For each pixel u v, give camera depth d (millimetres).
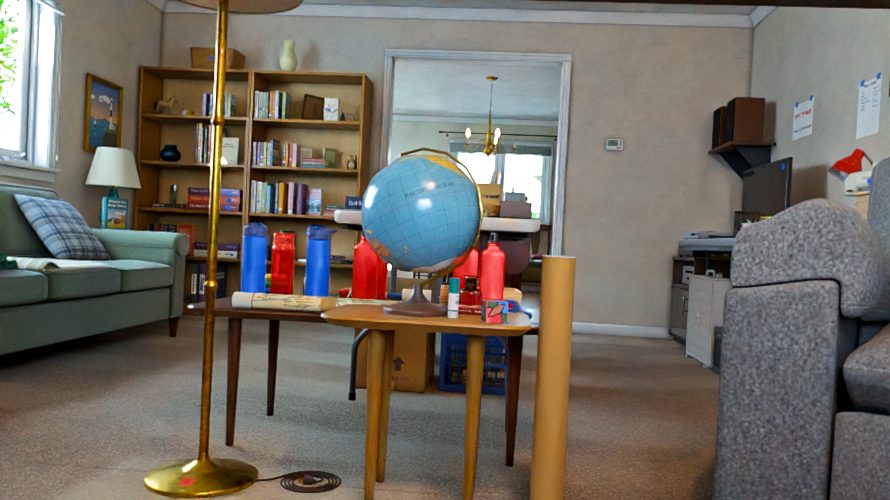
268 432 2267
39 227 3639
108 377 2969
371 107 5445
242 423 2359
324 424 2398
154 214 5546
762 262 1483
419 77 7712
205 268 5287
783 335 1439
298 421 2420
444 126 10060
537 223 2530
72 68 4480
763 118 4710
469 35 5412
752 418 1470
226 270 5531
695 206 5304
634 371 3780
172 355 3562
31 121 4251
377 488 1807
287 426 2350
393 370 2979
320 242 2082
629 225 5343
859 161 3237
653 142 5320
